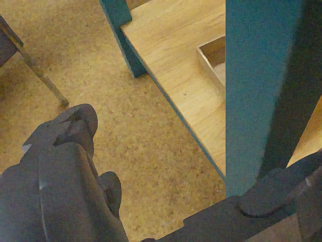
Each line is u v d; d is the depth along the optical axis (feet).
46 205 0.288
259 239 0.298
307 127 2.126
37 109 3.488
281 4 0.500
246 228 0.307
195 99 2.356
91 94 3.542
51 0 4.710
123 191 2.828
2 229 0.271
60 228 0.268
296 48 0.548
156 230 2.601
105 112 3.373
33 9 4.618
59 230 0.266
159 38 2.793
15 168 0.364
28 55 2.776
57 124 0.537
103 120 3.313
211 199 2.709
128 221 2.666
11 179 0.340
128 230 2.622
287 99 0.717
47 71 3.826
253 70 0.712
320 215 0.372
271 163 1.116
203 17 2.905
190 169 2.892
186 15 2.946
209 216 0.339
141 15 3.010
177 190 2.786
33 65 2.870
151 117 3.277
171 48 2.704
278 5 0.508
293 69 0.609
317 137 2.075
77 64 3.848
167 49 2.701
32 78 3.780
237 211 0.335
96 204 0.299
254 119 0.862
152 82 3.560
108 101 3.458
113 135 3.191
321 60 0.667
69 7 4.562
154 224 2.631
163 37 2.796
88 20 4.340
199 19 2.894
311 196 0.359
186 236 0.318
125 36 2.958
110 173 0.731
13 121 3.420
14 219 0.278
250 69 0.723
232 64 0.804
